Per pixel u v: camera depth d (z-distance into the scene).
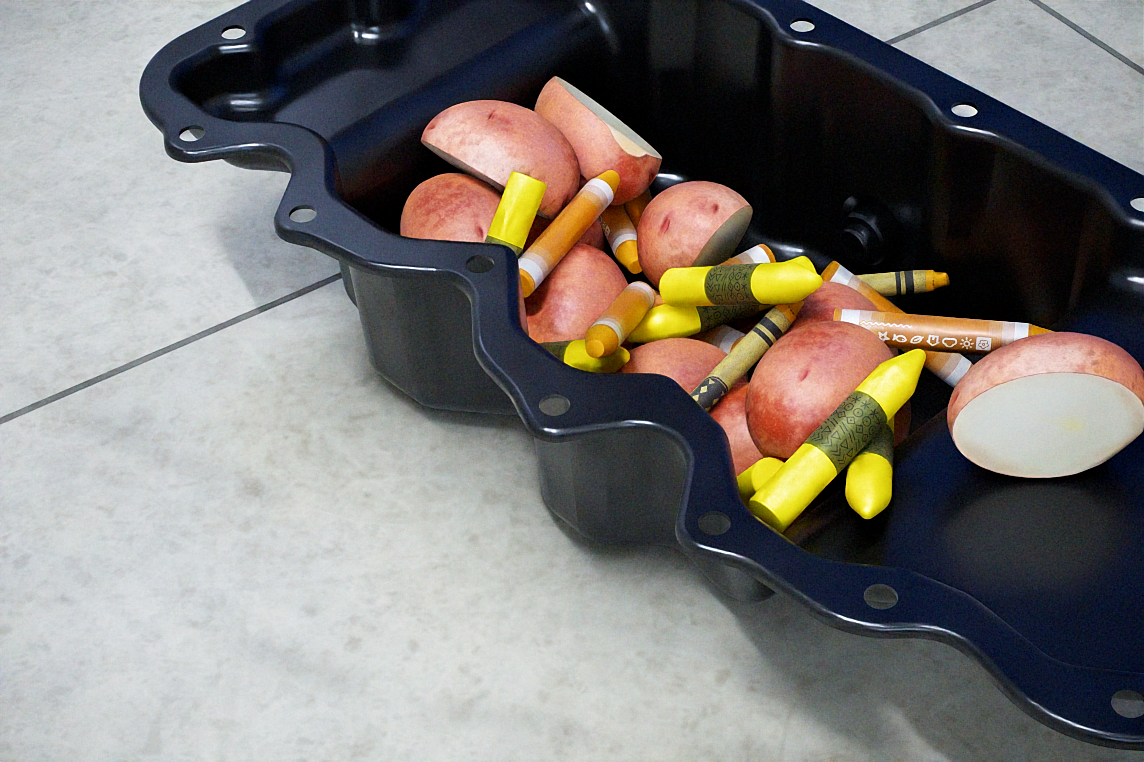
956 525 0.613
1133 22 0.926
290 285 0.811
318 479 0.736
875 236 0.774
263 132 0.727
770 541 0.584
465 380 0.730
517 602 0.693
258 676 0.673
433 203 0.754
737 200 0.748
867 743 0.648
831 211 0.796
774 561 0.579
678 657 0.675
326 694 0.667
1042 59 0.907
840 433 0.612
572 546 0.710
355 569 0.705
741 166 0.823
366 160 0.769
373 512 0.724
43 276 0.819
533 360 0.640
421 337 0.718
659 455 0.662
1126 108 0.880
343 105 0.780
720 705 0.660
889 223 0.775
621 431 0.621
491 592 0.696
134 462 0.744
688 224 0.738
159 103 0.741
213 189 0.856
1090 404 0.604
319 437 0.751
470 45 0.806
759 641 0.678
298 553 0.711
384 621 0.689
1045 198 0.712
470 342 0.716
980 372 0.608
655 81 0.826
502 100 0.802
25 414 0.763
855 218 0.777
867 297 0.743
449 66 0.797
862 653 0.674
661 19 0.806
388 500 0.728
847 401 0.619
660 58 0.818
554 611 0.690
